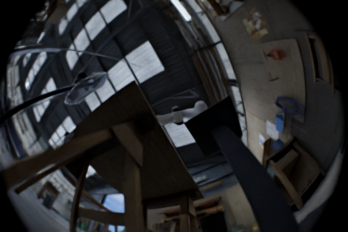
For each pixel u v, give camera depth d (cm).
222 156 556.9
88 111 606.7
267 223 12.2
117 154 74.5
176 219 138.2
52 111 514.1
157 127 64.6
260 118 171.6
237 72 183.1
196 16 189.1
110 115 61.1
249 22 69.2
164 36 340.2
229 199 332.5
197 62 277.4
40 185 393.3
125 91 55.0
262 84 125.9
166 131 568.0
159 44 360.6
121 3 243.8
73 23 257.6
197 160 639.3
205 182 474.0
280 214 11.1
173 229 124.0
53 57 371.9
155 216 405.7
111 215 32.2
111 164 79.7
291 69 53.8
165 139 68.2
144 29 328.5
